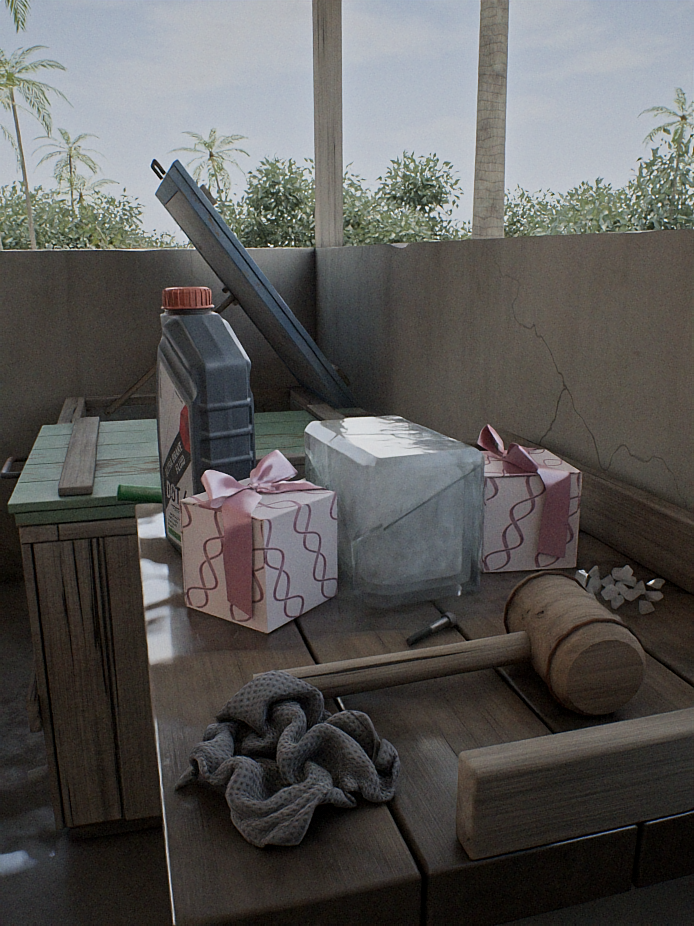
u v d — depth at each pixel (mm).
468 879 539
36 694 1493
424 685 768
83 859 1581
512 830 540
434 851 549
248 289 2288
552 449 1426
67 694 1502
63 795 1547
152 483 1519
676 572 990
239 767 578
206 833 568
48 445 1836
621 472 1229
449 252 1803
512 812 536
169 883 522
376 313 2344
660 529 1015
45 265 2766
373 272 2342
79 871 1549
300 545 899
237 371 1002
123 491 1227
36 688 1514
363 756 603
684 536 971
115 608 1489
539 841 549
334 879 524
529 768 531
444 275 1837
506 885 550
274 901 506
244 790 572
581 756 542
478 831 532
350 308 2600
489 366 1645
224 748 618
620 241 1191
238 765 580
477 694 751
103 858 1584
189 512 909
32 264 2753
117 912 1449
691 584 964
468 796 533
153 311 2901
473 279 1689
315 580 932
